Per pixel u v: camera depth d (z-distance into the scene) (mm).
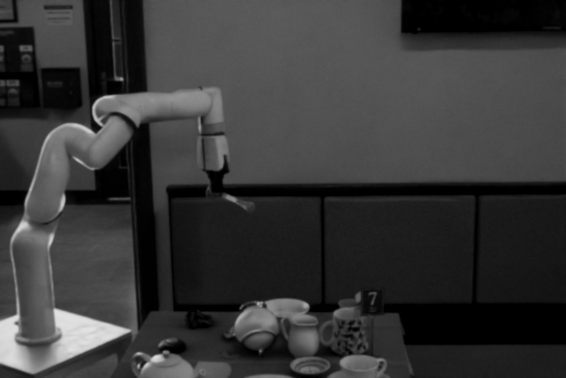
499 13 2735
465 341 3034
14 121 7195
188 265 2952
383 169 2937
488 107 2880
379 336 2256
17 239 2218
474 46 2836
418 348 2907
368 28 2832
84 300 4802
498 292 2944
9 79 7102
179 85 2891
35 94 7070
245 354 2152
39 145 7235
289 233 2916
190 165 2952
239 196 2920
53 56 7064
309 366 2055
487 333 3025
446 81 2864
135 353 2168
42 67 7086
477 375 2691
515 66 2847
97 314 4582
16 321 2353
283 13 2828
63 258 5610
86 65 7073
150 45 2864
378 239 2913
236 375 2031
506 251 2910
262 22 2837
